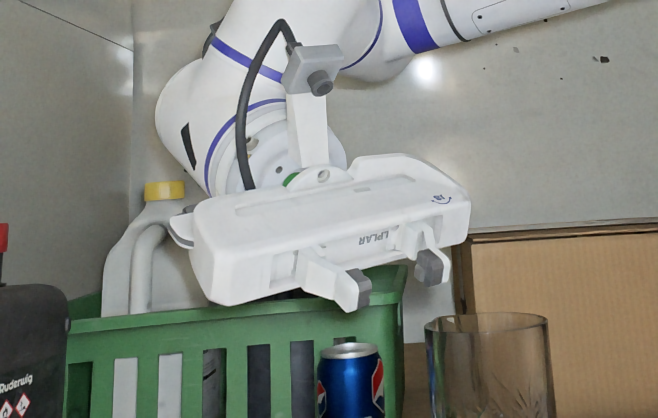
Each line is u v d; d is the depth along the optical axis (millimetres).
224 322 870
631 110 1585
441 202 595
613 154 1567
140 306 938
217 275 497
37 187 1177
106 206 1413
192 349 865
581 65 1600
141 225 1012
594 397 914
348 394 727
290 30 617
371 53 778
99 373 862
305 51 586
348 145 1575
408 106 1589
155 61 1597
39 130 1191
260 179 606
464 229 609
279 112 631
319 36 679
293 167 616
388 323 872
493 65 1599
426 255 540
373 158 626
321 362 749
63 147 1263
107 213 1416
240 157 571
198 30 1594
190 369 862
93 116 1379
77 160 1309
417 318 1502
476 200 1550
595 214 1543
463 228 608
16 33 1143
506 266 938
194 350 865
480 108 1587
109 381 861
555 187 1555
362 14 728
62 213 1249
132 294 942
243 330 868
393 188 605
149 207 1029
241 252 499
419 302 1506
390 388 861
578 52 1602
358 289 497
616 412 912
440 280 538
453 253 1142
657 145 1570
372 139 1577
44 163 1201
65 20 1296
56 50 1259
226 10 1597
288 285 524
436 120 1583
